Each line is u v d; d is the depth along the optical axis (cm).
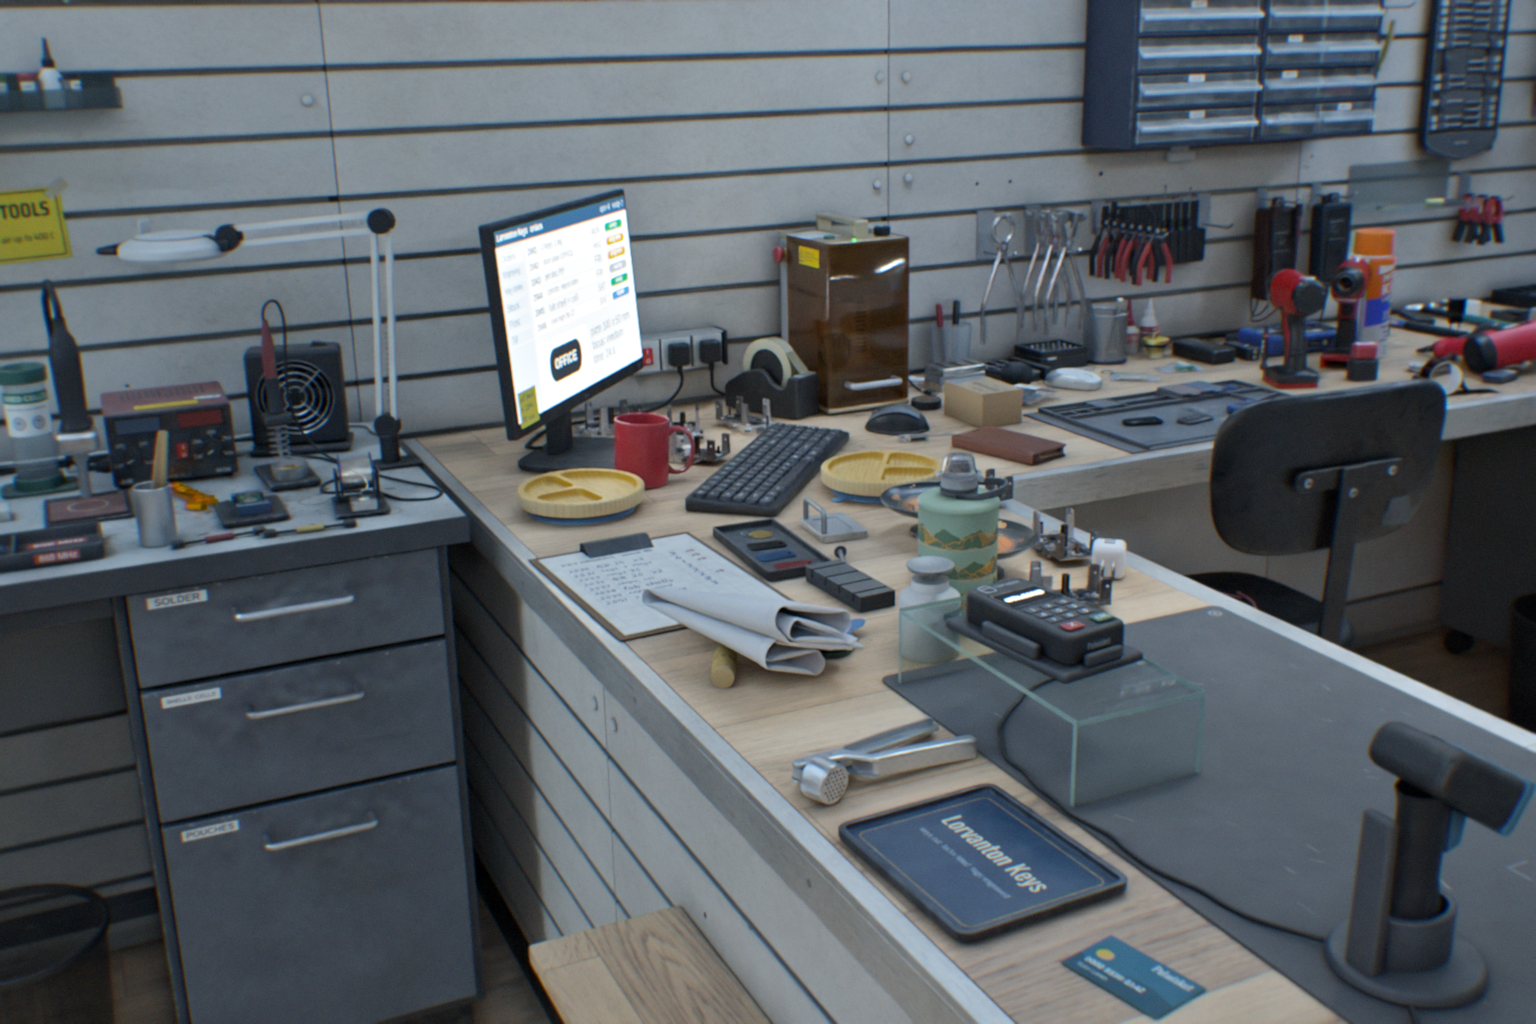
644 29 257.0
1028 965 109.6
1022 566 190.6
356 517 202.8
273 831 204.3
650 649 167.5
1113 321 299.5
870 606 176.9
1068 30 292.2
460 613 251.7
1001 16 285.3
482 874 269.3
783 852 130.6
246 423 245.9
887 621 173.9
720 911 157.6
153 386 238.4
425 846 214.4
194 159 232.5
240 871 203.7
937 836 126.2
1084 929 113.8
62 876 252.2
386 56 240.5
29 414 213.1
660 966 157.6
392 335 220.6
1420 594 376.6
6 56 218.5
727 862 153.6
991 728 146.2
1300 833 126.1
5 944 231.1
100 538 189.3
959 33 282.5
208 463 220.9
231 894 204.0
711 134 266.9
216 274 238.5
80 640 236.4
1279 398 216.6
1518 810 103.4
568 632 181.6
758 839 135.4
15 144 221.8
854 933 119.7
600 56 255.0
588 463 235.7
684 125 264.4
